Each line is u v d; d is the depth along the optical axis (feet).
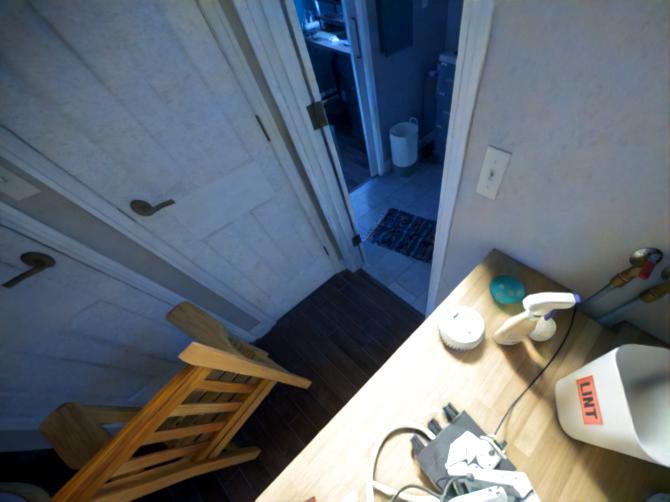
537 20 1.121
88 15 1.902
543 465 1.473
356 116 9.268
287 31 2.598
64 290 2.734
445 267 3.179
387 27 5.399
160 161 2.691
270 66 2.667
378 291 6.092
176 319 3.336
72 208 2.423
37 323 2.732
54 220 2.384
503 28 1.216
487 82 1.423
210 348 2.382
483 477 0.853
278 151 3.498
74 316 2.953
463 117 1.618
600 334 1.866
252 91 2.890
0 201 2.082
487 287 2.111
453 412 1.581
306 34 8.438
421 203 7.652
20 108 1.923
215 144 2.956
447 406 1.590
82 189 2.376
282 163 3.648
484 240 2.351
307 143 3.461
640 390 1.303
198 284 3.829
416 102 7.641
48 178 2.191
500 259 2.256
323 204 4.432
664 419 1.166
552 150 1.444
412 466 1.494
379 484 1.432
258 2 2.312
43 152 2.115
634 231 1.452
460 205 2.242
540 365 1.767
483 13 1.196
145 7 2.066
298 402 4.864
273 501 1.433
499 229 2.132
